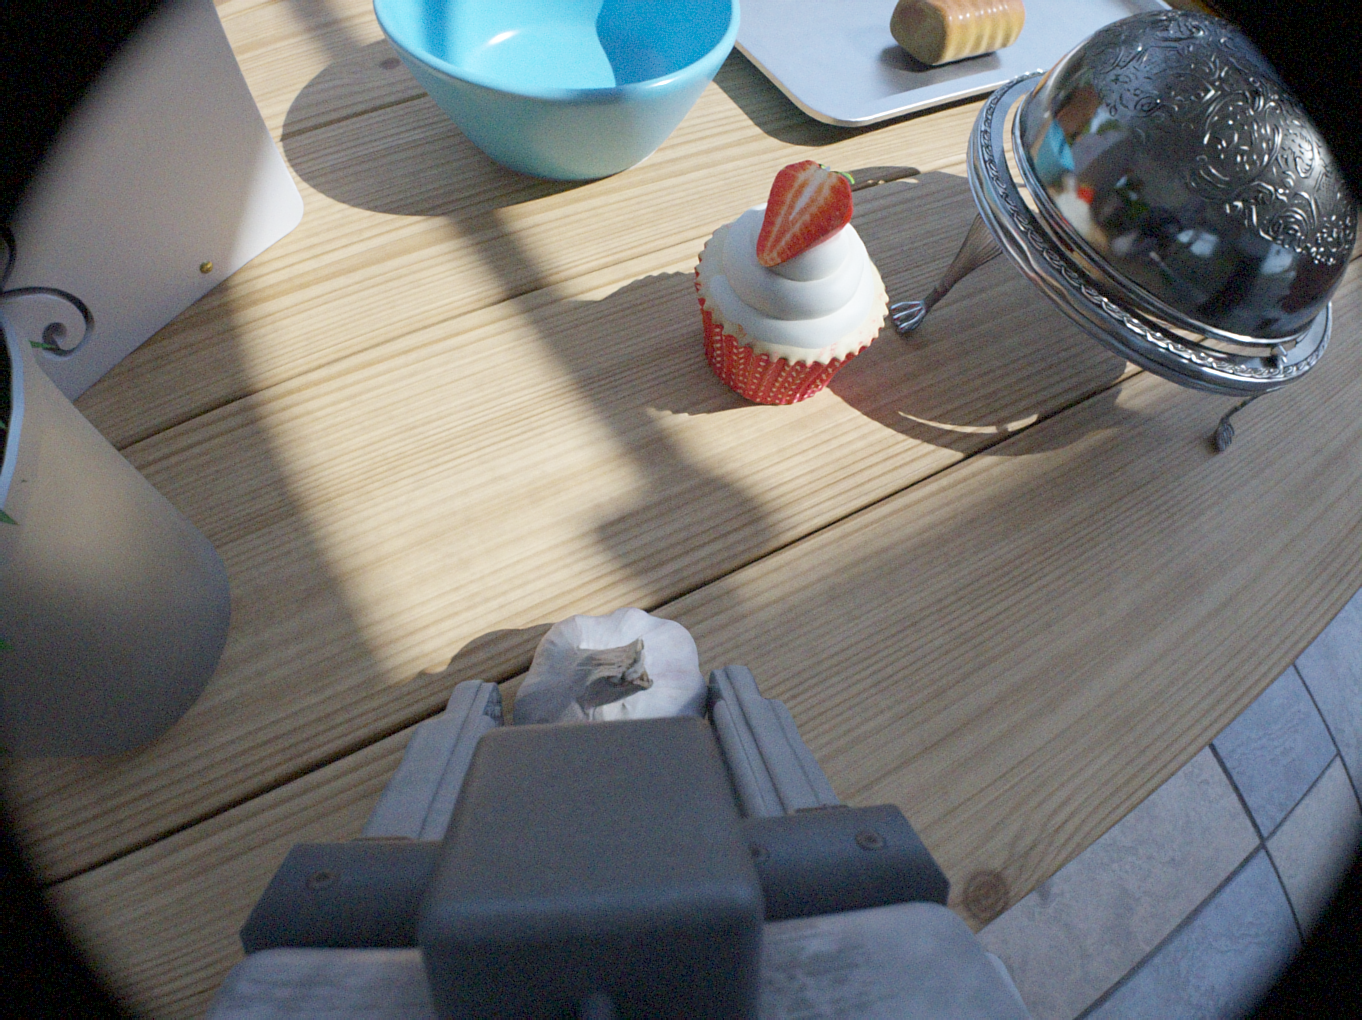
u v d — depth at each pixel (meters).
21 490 0.102
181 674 0.173
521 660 0.204
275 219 0.247
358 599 0.206
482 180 0.277
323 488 0.218
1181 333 0.288
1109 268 0.194
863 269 0.215
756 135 0.304
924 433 0.250
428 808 0.116
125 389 0.224
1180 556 0.242
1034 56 0.362
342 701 0.194
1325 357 0.298
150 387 0.226
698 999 0.057
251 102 0.206
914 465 0.244
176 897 0.168
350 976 0.068
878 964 0.070
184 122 0.191
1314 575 0.247
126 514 0.143
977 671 0.217
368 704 0.195
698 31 0.275
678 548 0.223
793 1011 0.065
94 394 0.222
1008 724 0.212
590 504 0.226
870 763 0.203
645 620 0.179
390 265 0.255
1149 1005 0.829
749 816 0.118
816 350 0.211
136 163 0.186
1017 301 0.281
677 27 0.285
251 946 0.073
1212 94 0.158
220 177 0.216
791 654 0.213
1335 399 0.287
